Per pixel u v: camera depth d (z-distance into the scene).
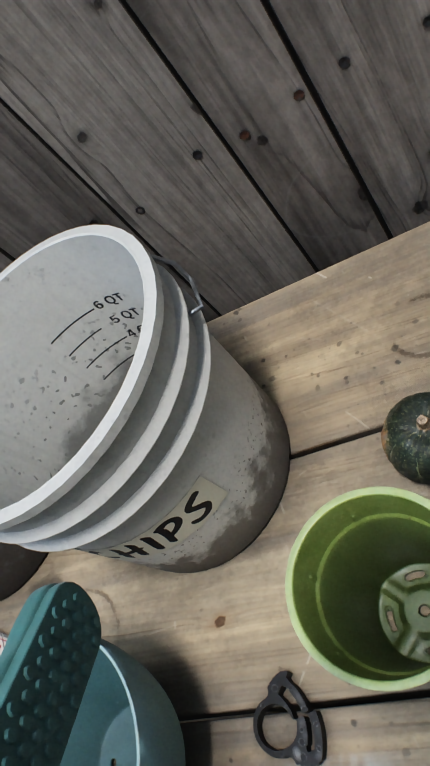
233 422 0.465
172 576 0.570
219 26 0.488
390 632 0.438
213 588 0.539
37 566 0.670
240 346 0.656
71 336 0.579
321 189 0.630
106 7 0.472
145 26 0.485
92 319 0.572
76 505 0.383
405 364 0.533
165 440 0.399
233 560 0.541
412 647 0.423
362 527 0.407
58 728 0.124
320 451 0.542
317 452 0.543
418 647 0.422
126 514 0.405
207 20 0.483
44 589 0.144
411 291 0.564
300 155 0.594
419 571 0.448
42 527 0.395
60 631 0.137
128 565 0.605
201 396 0.415
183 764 0.436
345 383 0.559
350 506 0.392
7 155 0.578
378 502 0.386
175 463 0.403
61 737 0.122
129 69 0.513
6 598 0.683
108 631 0.582
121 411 0.355
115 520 0.407
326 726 0.436
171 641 0.539
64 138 0.564
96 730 0.525
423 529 0.389
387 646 0.424
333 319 0.601
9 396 0.562
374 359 0.553
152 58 0.507
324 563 0.406
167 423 0.396
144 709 0.402
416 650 0.422
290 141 0.580
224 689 0.491
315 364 0.588
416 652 0.422
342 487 0.514
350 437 0.536
